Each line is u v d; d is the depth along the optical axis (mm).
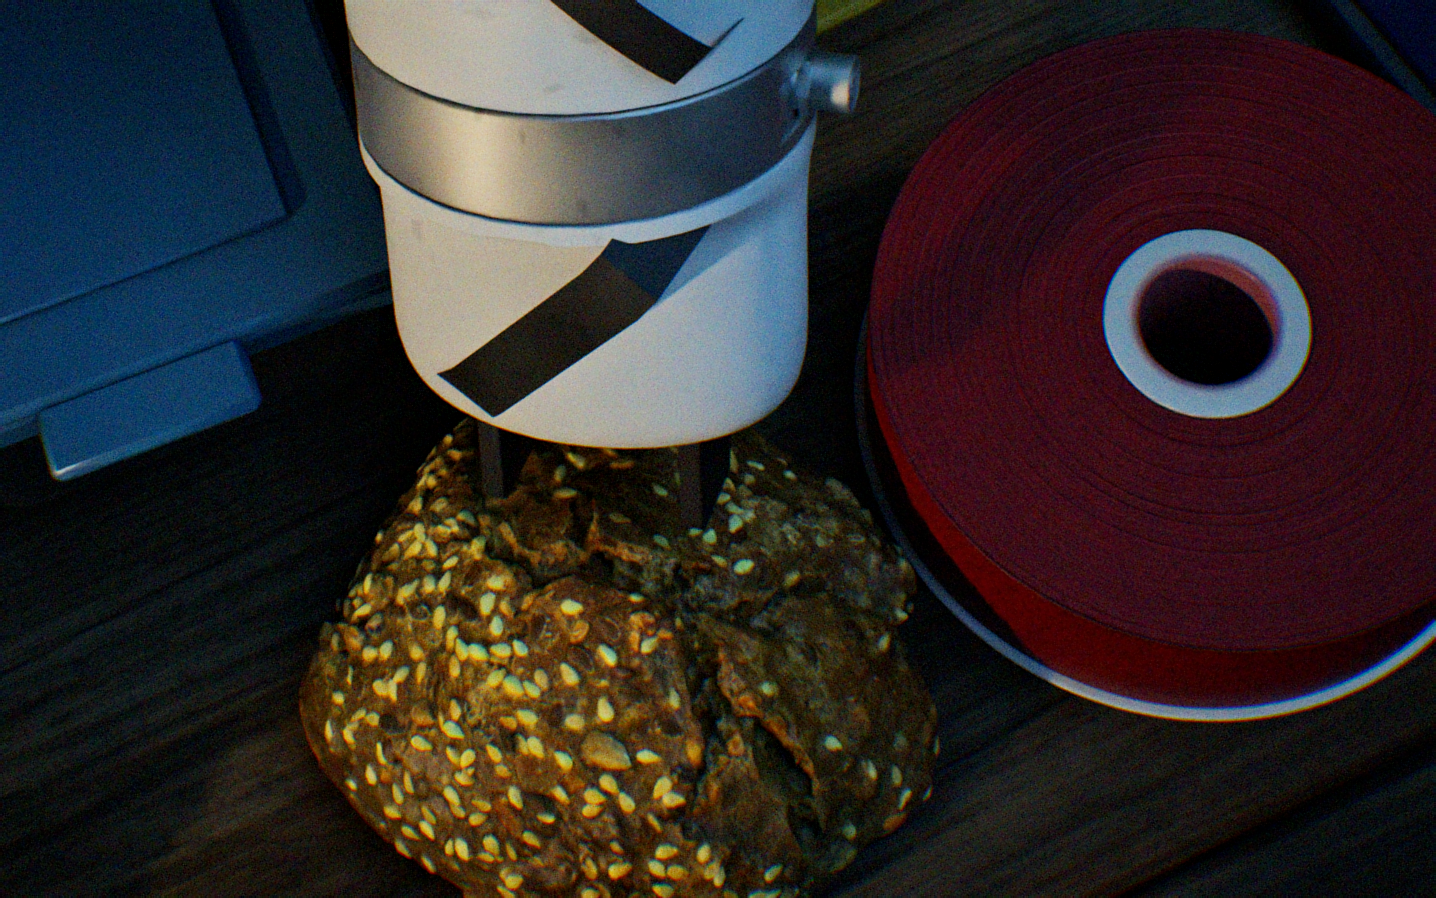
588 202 429
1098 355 522
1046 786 528
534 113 421
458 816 506
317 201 518
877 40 600
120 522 564
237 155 522
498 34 416
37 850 537
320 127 525
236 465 568
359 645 518
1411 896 515
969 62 596
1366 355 518
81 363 508
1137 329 523
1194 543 505
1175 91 545
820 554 525
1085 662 521
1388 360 518
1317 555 503
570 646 503
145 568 560
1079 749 530
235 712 545
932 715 527
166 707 547
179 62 532
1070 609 501
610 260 432
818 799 507
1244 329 544
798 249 463
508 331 455
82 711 548
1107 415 517
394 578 523
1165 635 498
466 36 418
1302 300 523
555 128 422
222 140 524
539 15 412
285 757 541
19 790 542
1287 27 594
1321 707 531
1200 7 597
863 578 529
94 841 537
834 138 590
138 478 568
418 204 443
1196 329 558
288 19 536
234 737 543
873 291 531
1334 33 586
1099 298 527
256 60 533
